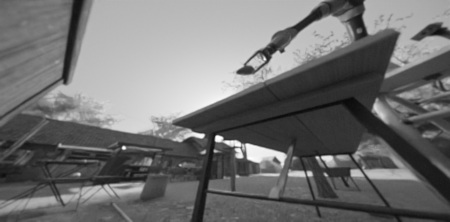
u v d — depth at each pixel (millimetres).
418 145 391
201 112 385
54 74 258
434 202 1696
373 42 181
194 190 2978
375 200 1895
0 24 116
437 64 473
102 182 4595
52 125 10092
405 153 195
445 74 523
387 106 511
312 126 516
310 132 596
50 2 140
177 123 470
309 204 231
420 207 1481
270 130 561
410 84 574
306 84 265
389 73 535
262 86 275
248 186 3619
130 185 4303
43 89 263
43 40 171
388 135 217
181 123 470
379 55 200
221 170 8327
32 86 226
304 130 566
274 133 606
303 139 727
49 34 172
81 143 9463
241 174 11782
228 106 352
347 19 608
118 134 13236
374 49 190
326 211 1335
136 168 6352
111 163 4988
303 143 832
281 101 321
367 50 192
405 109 9155
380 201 1818
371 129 235
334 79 252
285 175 349
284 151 1160
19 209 1557
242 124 433
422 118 404
